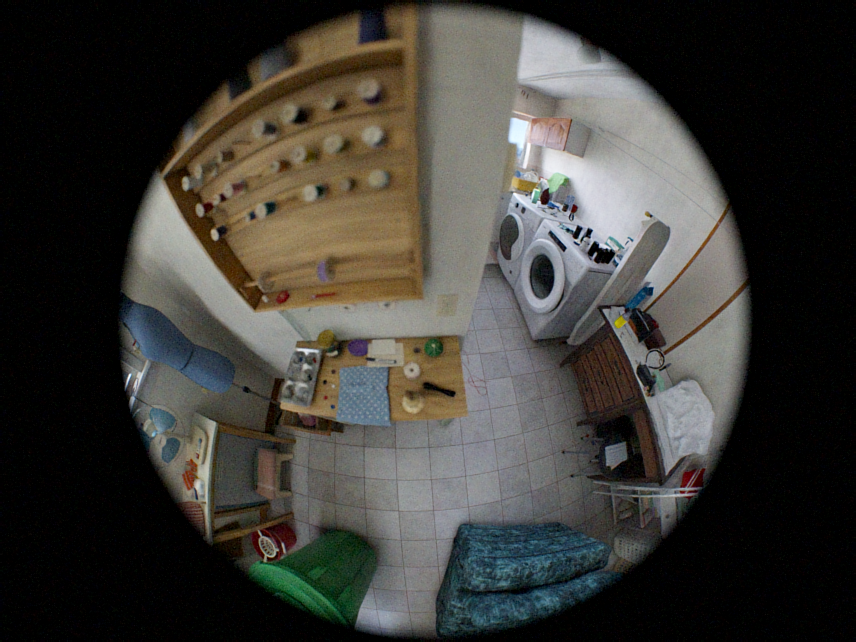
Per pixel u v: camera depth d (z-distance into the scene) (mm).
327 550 432
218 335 688
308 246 392
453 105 188
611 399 864
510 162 282
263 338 745
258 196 247
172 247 211
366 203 334
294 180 251
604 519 596
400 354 750
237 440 686
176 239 204
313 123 167
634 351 779
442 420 1203
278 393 1305
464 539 599
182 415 345
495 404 1359
